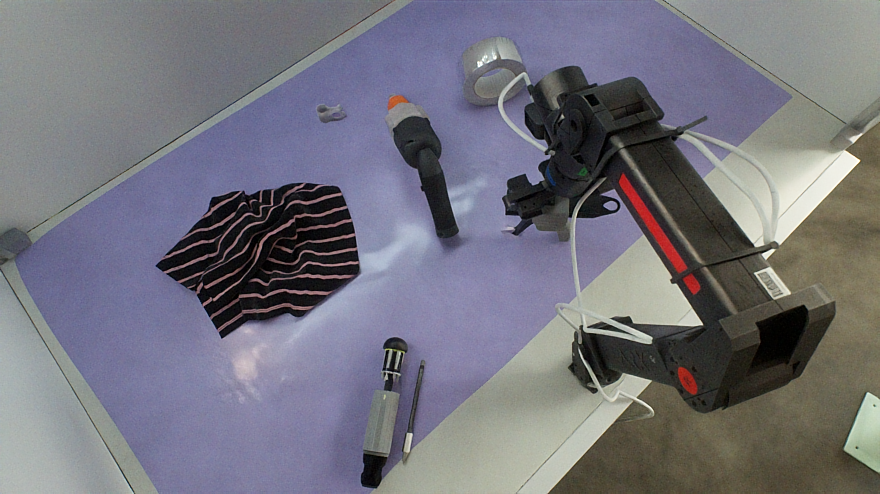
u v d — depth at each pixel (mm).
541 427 746
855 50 865
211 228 868
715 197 414
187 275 836
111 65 766
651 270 841
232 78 934
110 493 669
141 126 875
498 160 924
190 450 735
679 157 435
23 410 640
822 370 1537
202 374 777
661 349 485
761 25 956
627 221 875
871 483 1419
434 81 995
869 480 1422
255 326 805
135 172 917
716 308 382
